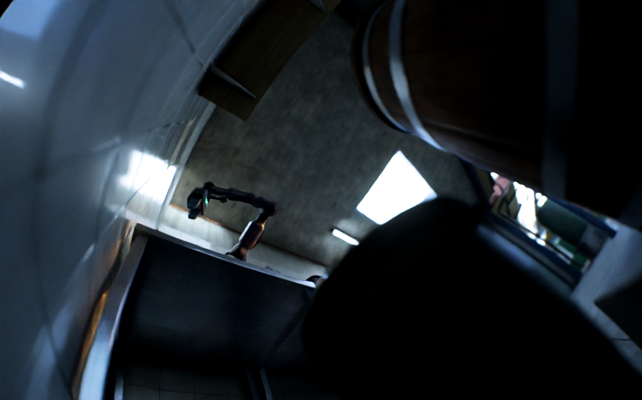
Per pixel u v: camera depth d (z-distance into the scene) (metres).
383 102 0.373
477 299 0.140
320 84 1.789
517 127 0.163
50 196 0.087
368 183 2.601
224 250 1.802
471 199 3.695
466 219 0.216
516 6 0.084
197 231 1.773
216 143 1.728
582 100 0.085
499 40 0.119
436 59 0.194
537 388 0.084
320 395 1.118
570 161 0.131
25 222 0.064
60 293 0.133
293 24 0.497
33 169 0.059
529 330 0.109
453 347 0.130
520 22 0.091
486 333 0.122
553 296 0.122
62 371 0.134
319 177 2.316
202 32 0.220
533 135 0.152
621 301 0.122
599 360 0.070
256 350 0.900
